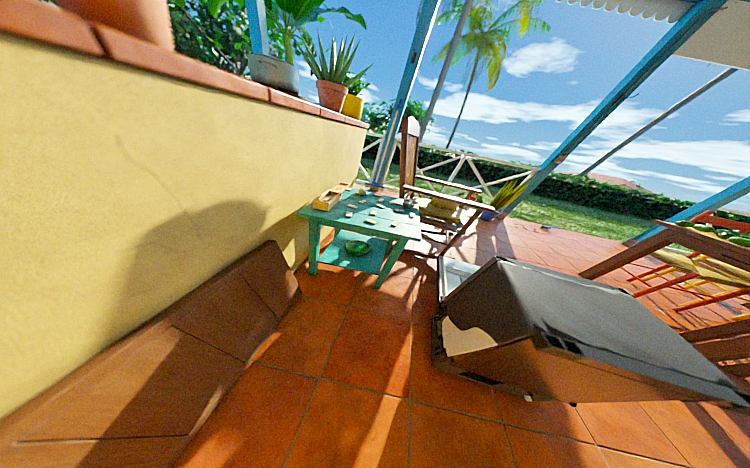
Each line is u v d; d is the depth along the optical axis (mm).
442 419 586
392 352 739
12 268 202
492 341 478
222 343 501
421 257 1391
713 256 1009
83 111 206
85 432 284
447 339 684
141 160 267
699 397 379
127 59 214
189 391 433
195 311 418
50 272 227
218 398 516
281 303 745
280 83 894
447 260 1195
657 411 731
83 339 281
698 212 2178
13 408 241
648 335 416
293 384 592
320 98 806
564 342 369
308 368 638
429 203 1303
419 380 669
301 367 637
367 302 932
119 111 231
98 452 302
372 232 740
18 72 167
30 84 174
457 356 597
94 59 201
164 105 268
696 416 742
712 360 933
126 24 230
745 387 909
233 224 478
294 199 727
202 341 454
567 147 1961
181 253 376
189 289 427
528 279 527
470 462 516
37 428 243
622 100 1655
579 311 445
